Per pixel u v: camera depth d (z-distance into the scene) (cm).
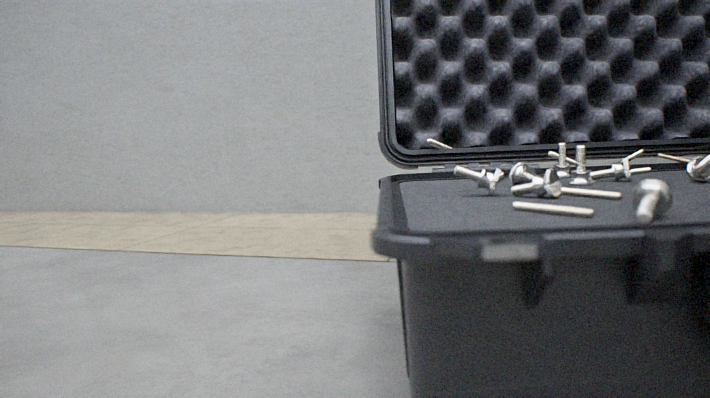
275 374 40.2
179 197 131.7
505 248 20.5
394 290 59.9
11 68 145.0
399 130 56.3
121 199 137.8
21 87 144.6
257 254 80.4
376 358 42.2
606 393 24.0
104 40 133.3
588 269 23.2
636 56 57.4
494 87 56.9
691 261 21.7
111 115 135.5
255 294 60.8
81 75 137.1
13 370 42.5
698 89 55.6
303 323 50.8
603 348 23.7
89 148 139.2
